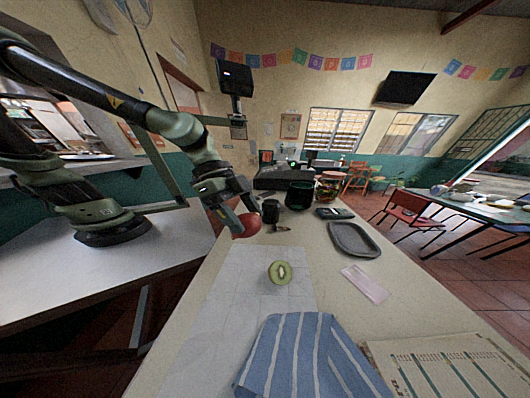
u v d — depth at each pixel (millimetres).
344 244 380
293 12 1579
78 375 596
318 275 288
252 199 280
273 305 230
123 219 402
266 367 152
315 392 143
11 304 252
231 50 1782
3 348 516
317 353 176
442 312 231
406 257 347
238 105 403
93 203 358
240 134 2501
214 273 282
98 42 745
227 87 335
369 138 2561
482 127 2349
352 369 164
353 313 225
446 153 2691
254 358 159
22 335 555
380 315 223
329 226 443
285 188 780
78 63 674
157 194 1179
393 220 2016
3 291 272
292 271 293
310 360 169
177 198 490
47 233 436
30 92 562
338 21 1625
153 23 1065
